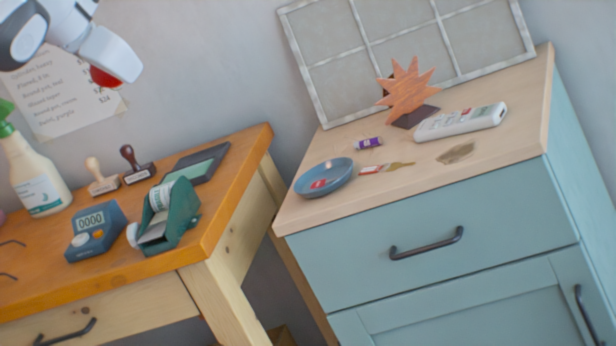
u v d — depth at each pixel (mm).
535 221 1760
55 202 2267
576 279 1788
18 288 2005
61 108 2291
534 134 1717
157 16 2156
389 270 1854
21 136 2246
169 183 1912
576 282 1791
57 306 1941
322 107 2117
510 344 1875
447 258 1822
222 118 2228
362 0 2044
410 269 1845
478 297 1840
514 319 1851
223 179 2020
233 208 1956
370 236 1832
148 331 2511
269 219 2141
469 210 1774
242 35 2138
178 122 2253
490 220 1775
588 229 1843
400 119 1978
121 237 1997
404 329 1904
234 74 2179
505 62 1993
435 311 1869
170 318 1935
